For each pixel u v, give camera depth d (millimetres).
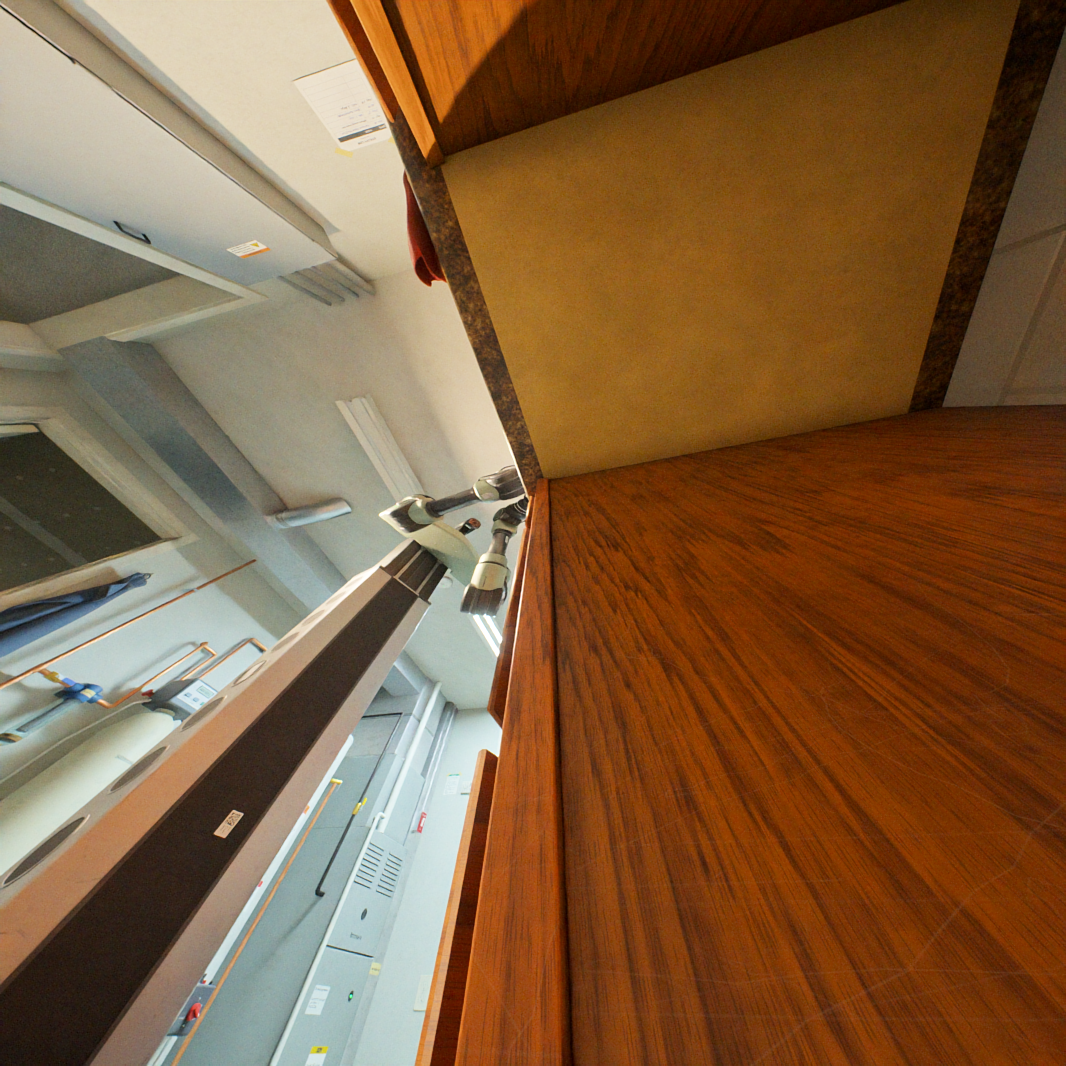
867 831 73
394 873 1952
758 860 73
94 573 1597
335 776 2253
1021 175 343
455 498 962
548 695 121
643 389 468
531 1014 57
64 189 668
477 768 123
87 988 314
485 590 817
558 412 489
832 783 83
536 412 490
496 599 805
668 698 115
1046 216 335
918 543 172
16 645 1257
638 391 470
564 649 150
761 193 358
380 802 2064
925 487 233
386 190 958
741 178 352
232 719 515
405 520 1013
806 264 389
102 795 426
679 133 336
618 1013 58
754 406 477
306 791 534
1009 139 332
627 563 215
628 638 148
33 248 1325
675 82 318
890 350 434
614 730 108
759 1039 53
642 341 436
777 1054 52
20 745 1287
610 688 124
